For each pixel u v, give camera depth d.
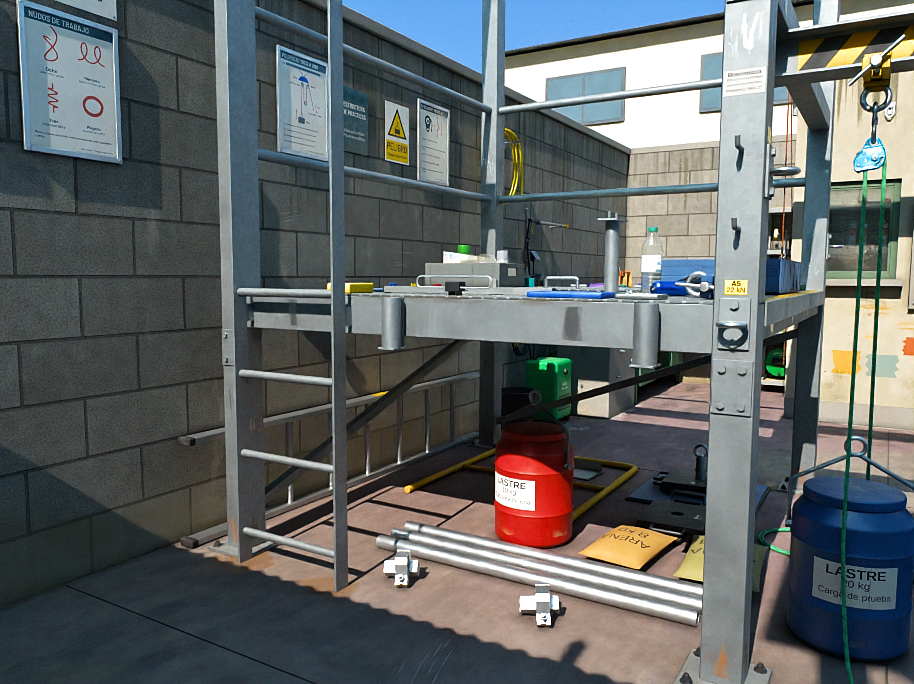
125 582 2.347
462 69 4.227
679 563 2.524
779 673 1.825
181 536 2.714
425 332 2.133
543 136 5.299
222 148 2.504
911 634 2.028
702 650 1.767
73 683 1.766
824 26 1.867
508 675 1.810
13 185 2.132
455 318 2.075
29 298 2.189
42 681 1.774
